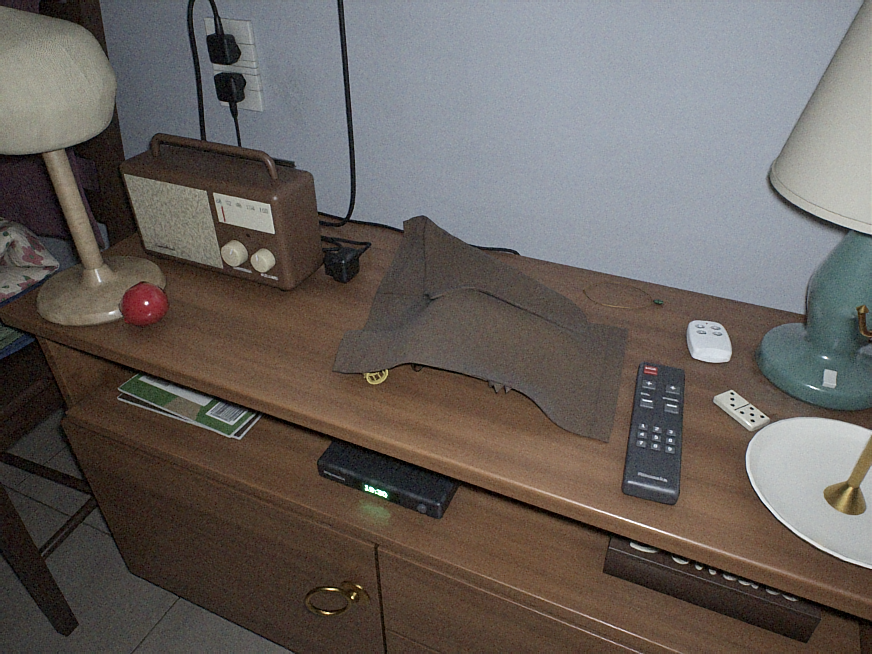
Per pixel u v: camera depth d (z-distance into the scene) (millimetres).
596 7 693
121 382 919
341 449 771
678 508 534
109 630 1102
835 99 507
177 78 982
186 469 814
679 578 628
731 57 666
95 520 1287
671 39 680
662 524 521
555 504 550
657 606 639
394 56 818
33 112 608
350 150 858
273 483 768
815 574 484
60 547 1237
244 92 932
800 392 632
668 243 799
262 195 727
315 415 627
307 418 632
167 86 999
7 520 931
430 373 677
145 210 820
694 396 646
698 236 779
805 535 497
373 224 951
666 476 538
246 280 830
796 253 742
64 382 860
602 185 795
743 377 669
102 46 935
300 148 956
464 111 818
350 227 949
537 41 737
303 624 908
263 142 979
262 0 853
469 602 699
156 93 1015
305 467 788
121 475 896
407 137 872
